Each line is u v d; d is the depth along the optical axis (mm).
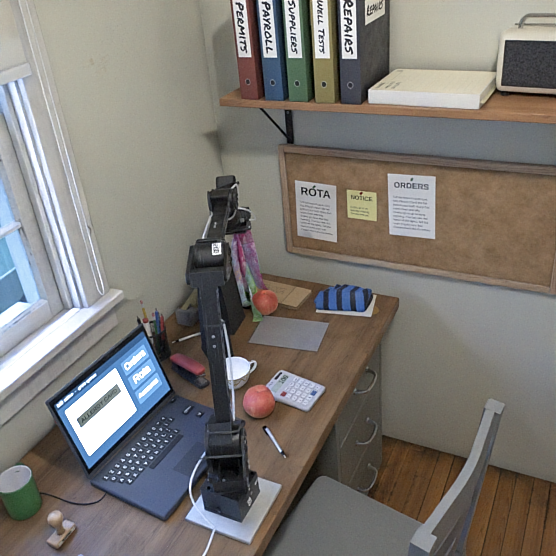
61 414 1428
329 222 2136
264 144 2118
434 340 2202
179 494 1423
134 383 1601
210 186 2193
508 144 1758
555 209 1773
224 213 1560
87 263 1673
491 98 1570
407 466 2398
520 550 2058
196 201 2129
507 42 1502
